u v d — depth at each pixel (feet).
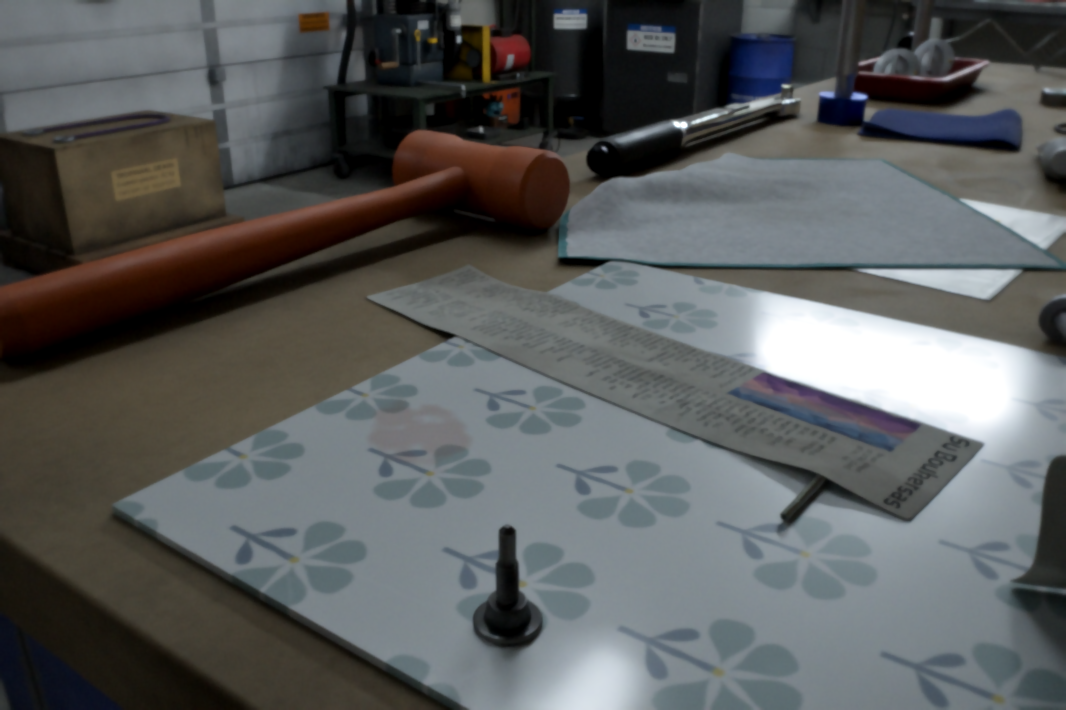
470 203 1.838
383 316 1.404
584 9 17.868
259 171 14.759
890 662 0.713
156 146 10.457
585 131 18.457
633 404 1.114
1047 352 1.297
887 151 2.597
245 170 14.531
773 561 0.833
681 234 1.798
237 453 1.003
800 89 3.739
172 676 0.741
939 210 1.982
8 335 1.192
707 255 1.679
